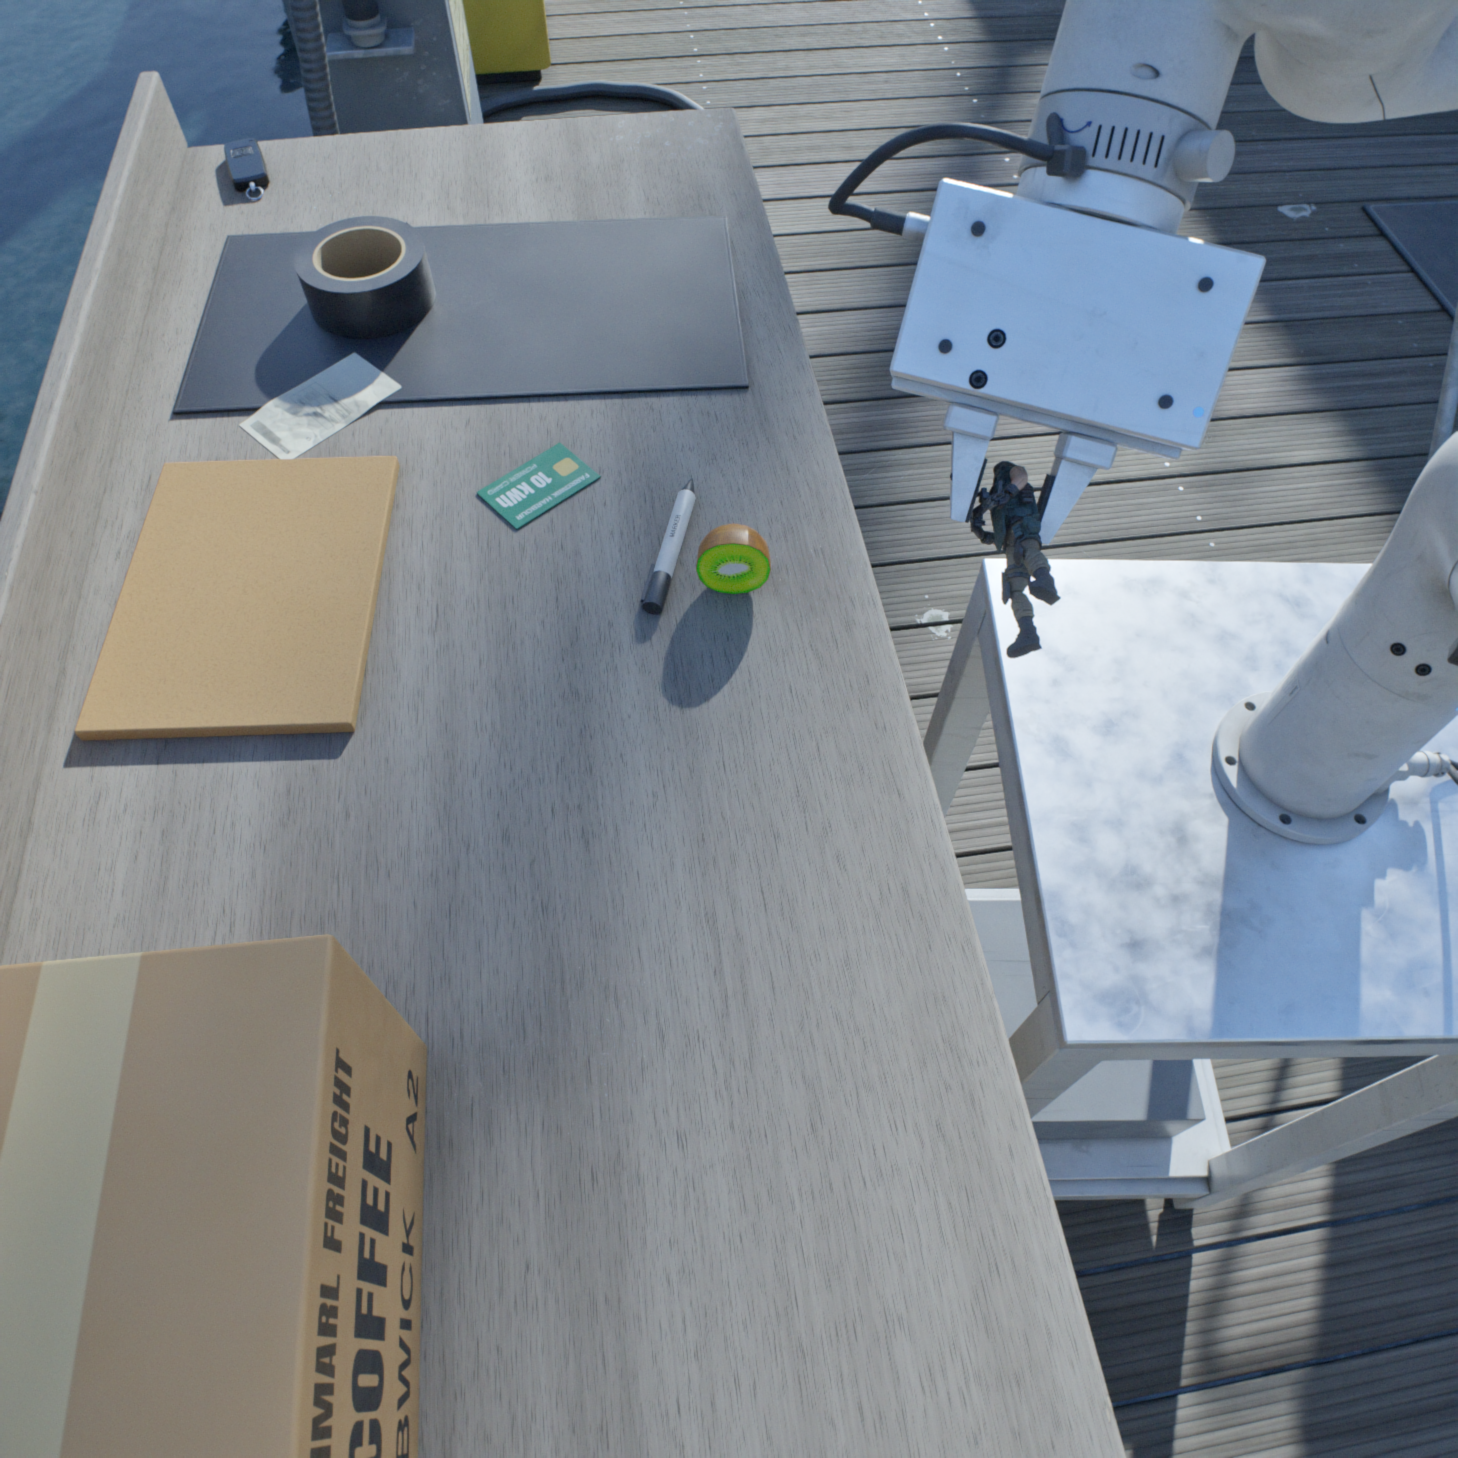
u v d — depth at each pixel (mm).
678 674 752
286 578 777
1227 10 395
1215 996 672
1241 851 727
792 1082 603
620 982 632
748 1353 530
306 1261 389
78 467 796
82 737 709
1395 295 2401
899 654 1821
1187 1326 1283
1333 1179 1377
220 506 815
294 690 725
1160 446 465
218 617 757
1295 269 2442
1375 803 738
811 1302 543
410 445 870
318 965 449
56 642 736
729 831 687
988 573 856
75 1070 423
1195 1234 1340
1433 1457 1210
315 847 675
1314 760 686
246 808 689
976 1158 583
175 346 933
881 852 681
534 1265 550
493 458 864
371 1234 467
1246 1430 1225
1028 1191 574
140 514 825
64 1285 381
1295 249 2486
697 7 3077
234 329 941
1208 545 1970
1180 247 423
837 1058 611
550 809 693
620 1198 568
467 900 658
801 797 702
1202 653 817
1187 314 430
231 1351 372
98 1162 405
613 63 2885
